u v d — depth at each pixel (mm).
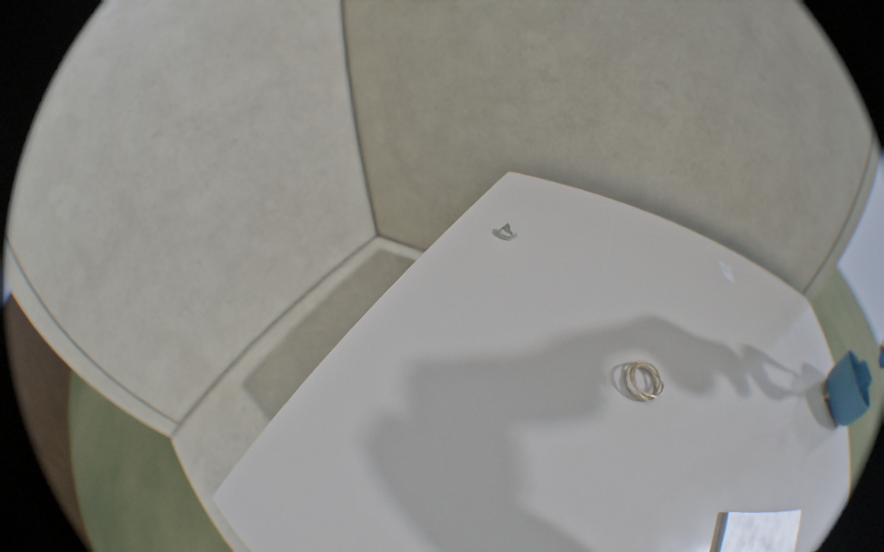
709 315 434
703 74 408
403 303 488
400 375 382
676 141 628
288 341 1235
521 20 621
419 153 1270
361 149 1443
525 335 431
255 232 1050
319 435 306
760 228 552
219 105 626
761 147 398
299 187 1188
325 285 1543
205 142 652
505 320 456
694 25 303
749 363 325
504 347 416
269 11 533
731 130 457
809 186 287
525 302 485
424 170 1329
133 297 534
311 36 788
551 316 459
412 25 790
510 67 779
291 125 984
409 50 889
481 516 237
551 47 652
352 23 860
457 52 819
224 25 418
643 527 188
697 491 196
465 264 566
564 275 538
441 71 910
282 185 1092
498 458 291
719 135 502
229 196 858
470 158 1151
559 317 457
